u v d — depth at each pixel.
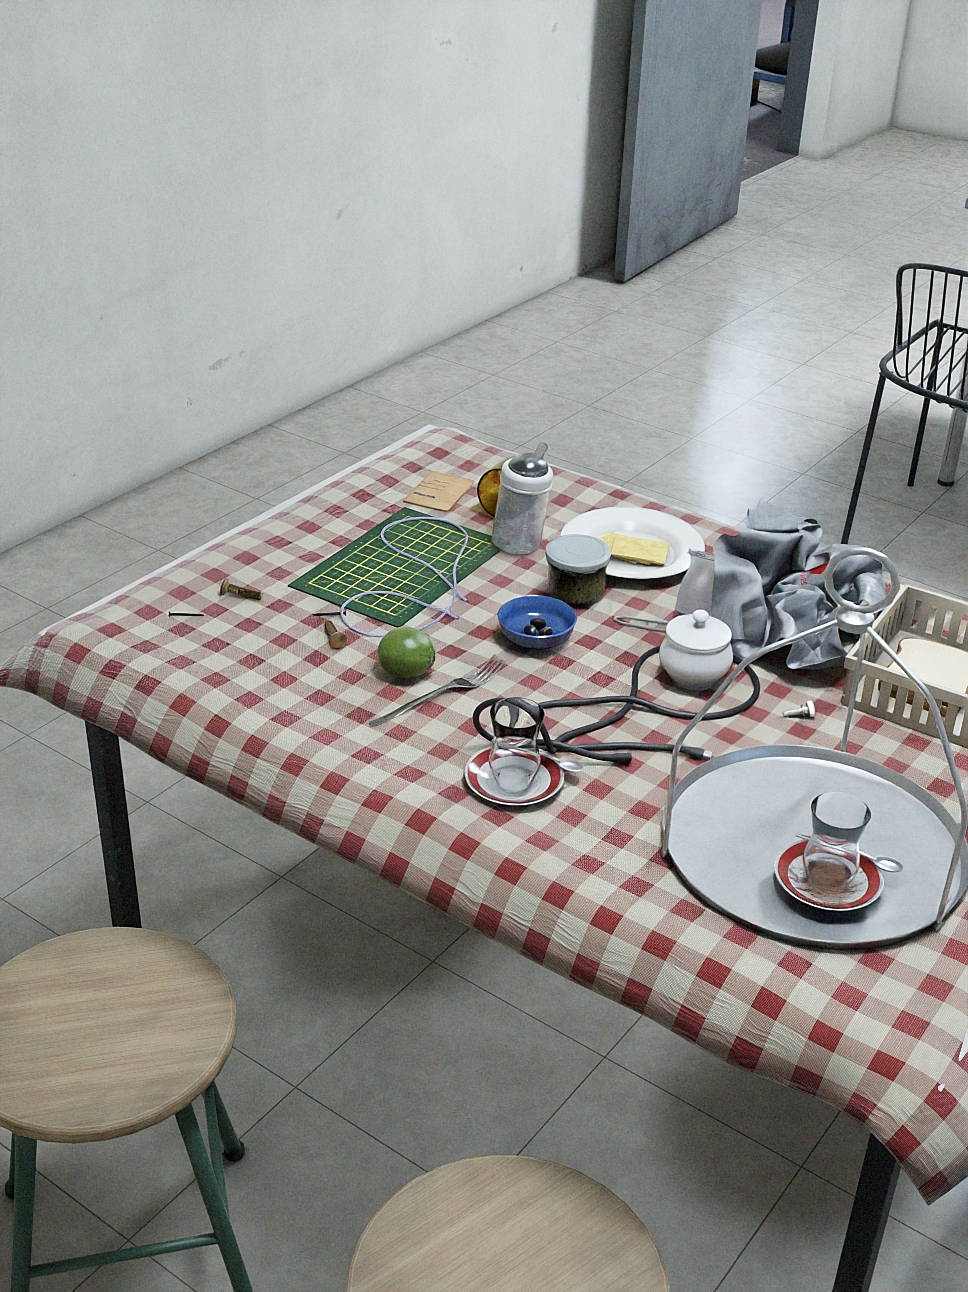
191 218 3.730
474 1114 2.281
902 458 4.147
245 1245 2.088
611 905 1.566
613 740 1.811
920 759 1.796
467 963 2.539
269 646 1.957
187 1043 1.791
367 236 4.285
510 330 4.828
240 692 1.863
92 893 2.654
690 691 1.899
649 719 1.848
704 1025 1.487
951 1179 1.380
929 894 1.599
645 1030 2.427
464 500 2.298
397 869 1.662
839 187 6.175
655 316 4.959
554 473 2.360
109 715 1.884
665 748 1.790
